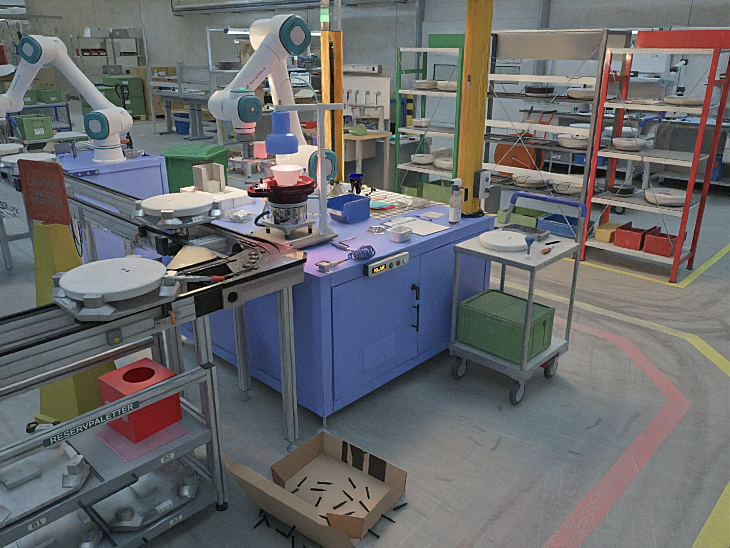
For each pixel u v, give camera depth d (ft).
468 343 10.581
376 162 21.902
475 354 10.343
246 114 9.139
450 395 10.437
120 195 11.682
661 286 15.207
